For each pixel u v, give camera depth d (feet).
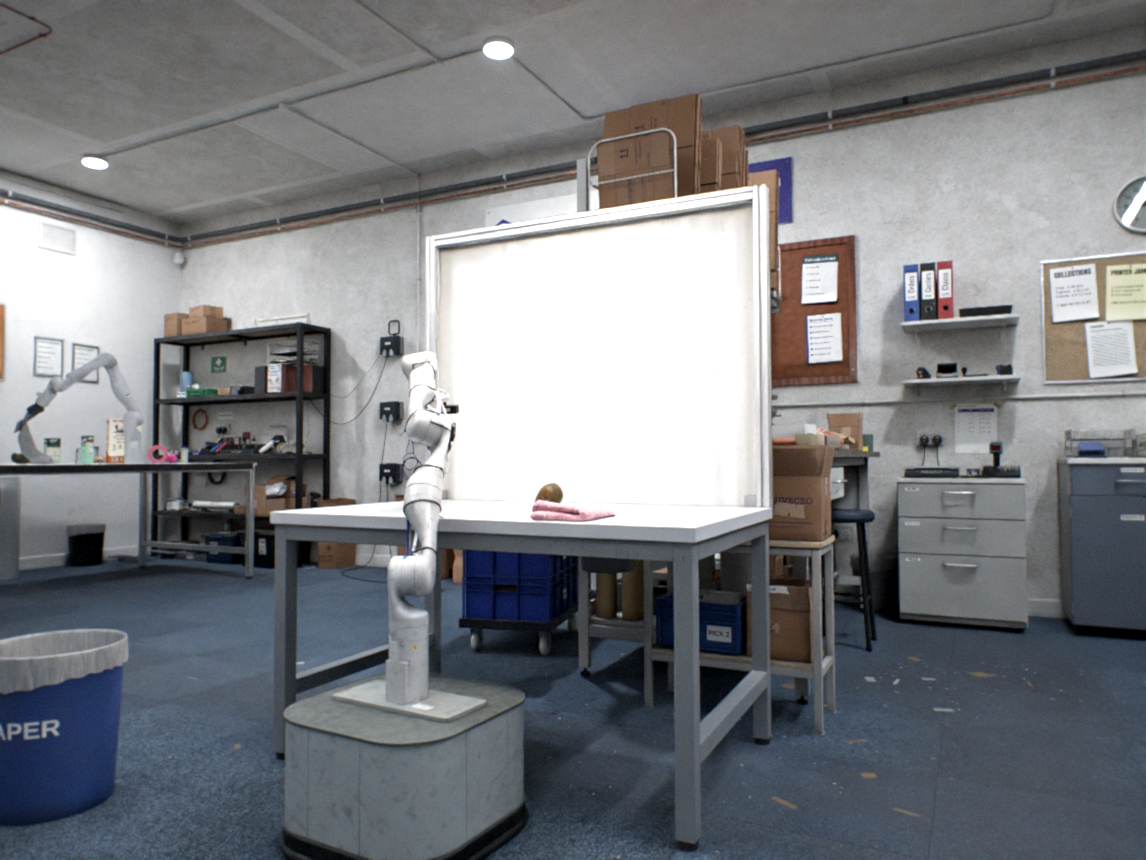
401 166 20.069
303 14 13.285
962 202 14.905
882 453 15.412
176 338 23.184
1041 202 14.318
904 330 14.989
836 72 15.354
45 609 15.109
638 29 13.788
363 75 15.402
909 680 10.084
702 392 8.417
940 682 9.989
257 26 13.647
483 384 9.635
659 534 5.846
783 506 8.423
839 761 7.403
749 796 6.645
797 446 9.074
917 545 13.337
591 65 15.045
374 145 18.842
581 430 9.021
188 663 11.060
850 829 6.049
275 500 21.097
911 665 10.810
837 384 15.833
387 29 13.758
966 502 13.022
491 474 9.540
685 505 8.366
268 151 19.184
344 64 14.970
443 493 9.701
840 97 15.974
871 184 15.654
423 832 5.213
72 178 20.972
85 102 16.521
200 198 22.614
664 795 6.673
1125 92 13.791
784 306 16.318
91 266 22.435
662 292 8.638
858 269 15.717
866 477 14.449
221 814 6.347
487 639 12.461
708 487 8.342
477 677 10.297
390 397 20.994
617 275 8.900
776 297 14.900
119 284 23.162
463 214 20.100
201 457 22.540
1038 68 14.403
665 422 8.578
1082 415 13.936
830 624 8.831
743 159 11.673
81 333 22.147
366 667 8.521
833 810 6.375
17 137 18.297
